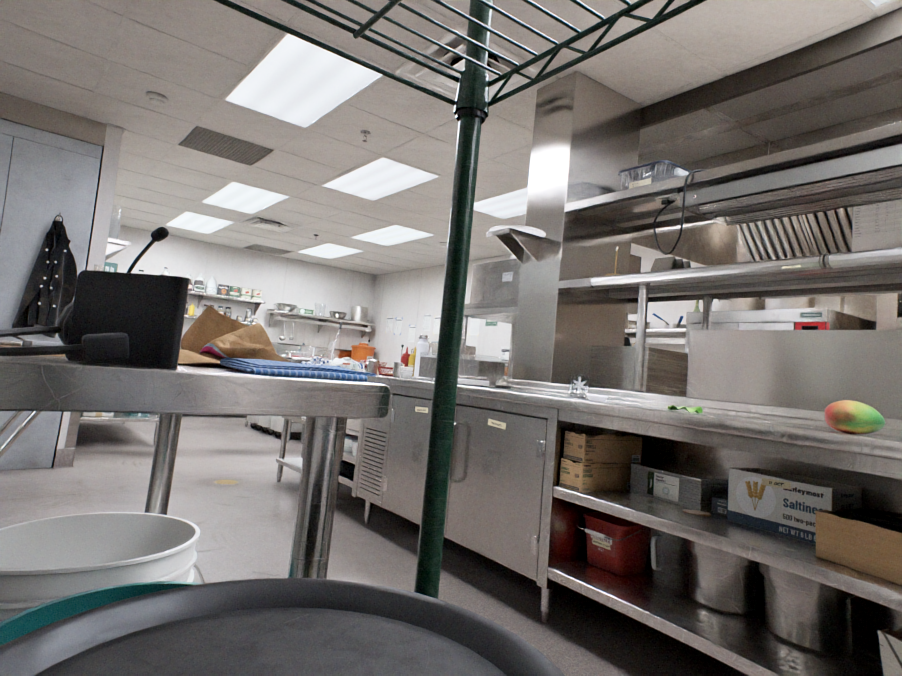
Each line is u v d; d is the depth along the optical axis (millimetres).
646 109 3564
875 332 2073
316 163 5132
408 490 3114
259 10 2981
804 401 2214
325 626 468
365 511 3559
